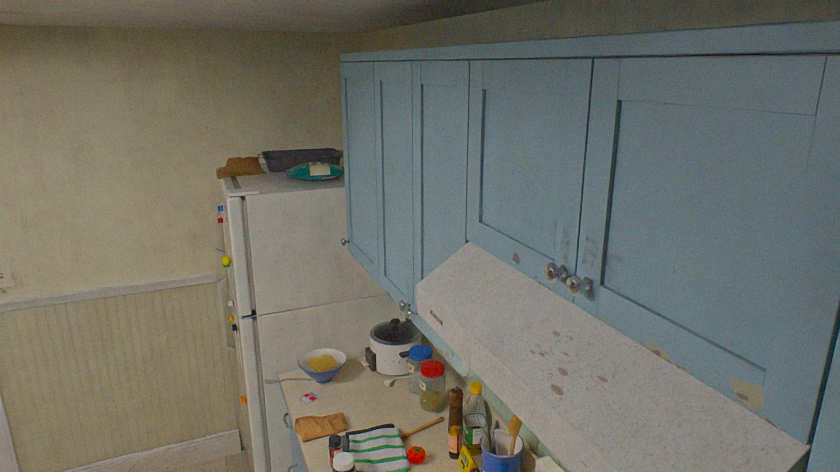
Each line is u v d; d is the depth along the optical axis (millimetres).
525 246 1007
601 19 1211
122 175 2544
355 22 2096
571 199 867
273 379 2271
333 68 2804
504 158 1054
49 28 2295
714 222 641
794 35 528
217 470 2990
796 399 565
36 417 2661
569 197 871
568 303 912
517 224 1037
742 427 615
